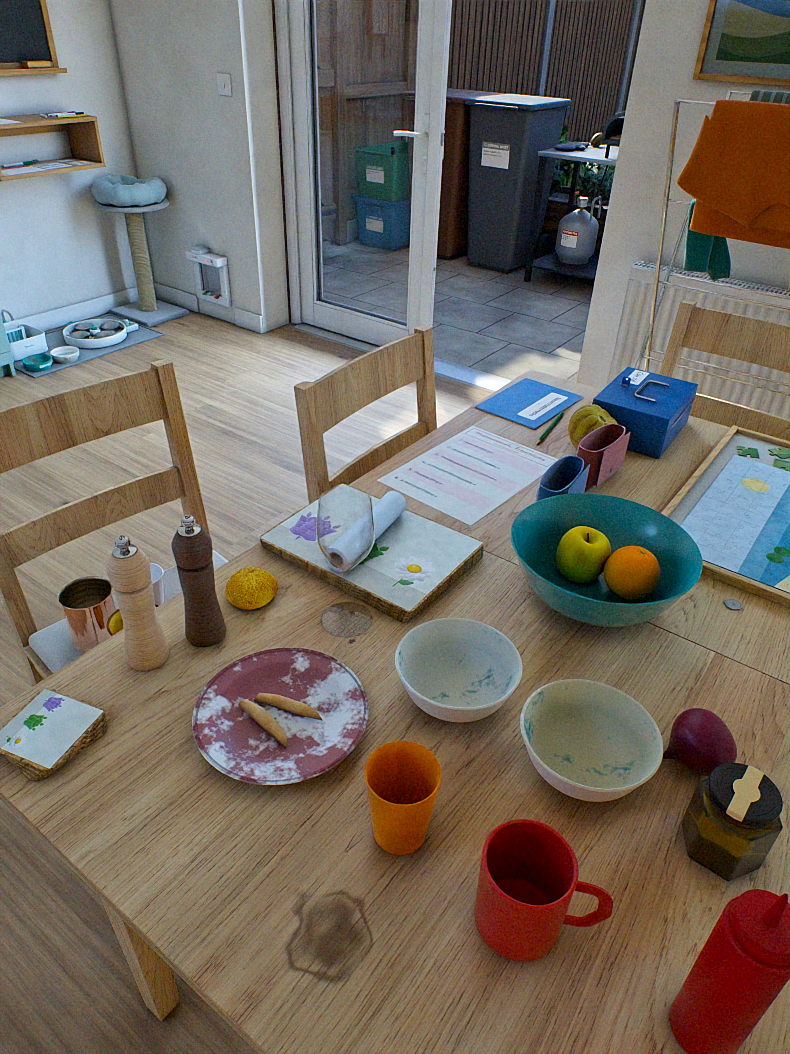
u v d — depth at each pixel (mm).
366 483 1319
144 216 4141
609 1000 635
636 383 1501
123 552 849
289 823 765
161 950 660
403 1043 605
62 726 839
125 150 3922
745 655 987
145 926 675
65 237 3831
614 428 1356
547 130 4625
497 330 4115
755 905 527
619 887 718
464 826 768
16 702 886
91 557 2332
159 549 2376
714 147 1745
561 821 776
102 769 812
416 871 726
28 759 801
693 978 579
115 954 1362
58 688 906
